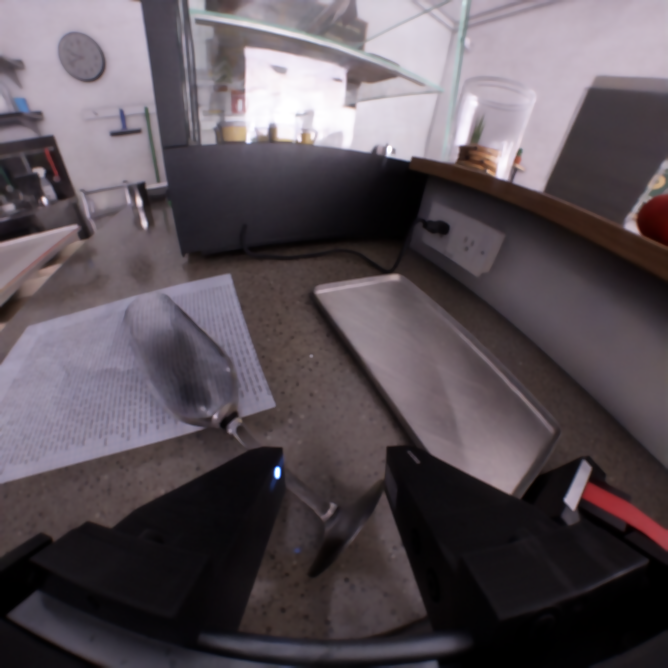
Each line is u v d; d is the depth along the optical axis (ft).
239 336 0.699
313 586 0.274
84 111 2.954
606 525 0.197
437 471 0.241
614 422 0.543
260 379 0.594
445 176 0.905
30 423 0.354
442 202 1.115
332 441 0.493
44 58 2.035
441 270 1.249
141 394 0.497
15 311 1.619
